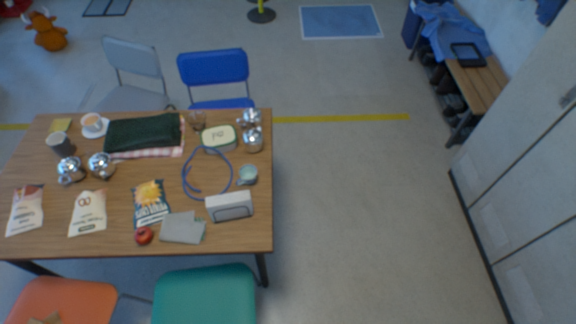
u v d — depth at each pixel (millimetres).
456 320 1681
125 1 3671
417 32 2920
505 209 1607
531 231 1443
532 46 1959
